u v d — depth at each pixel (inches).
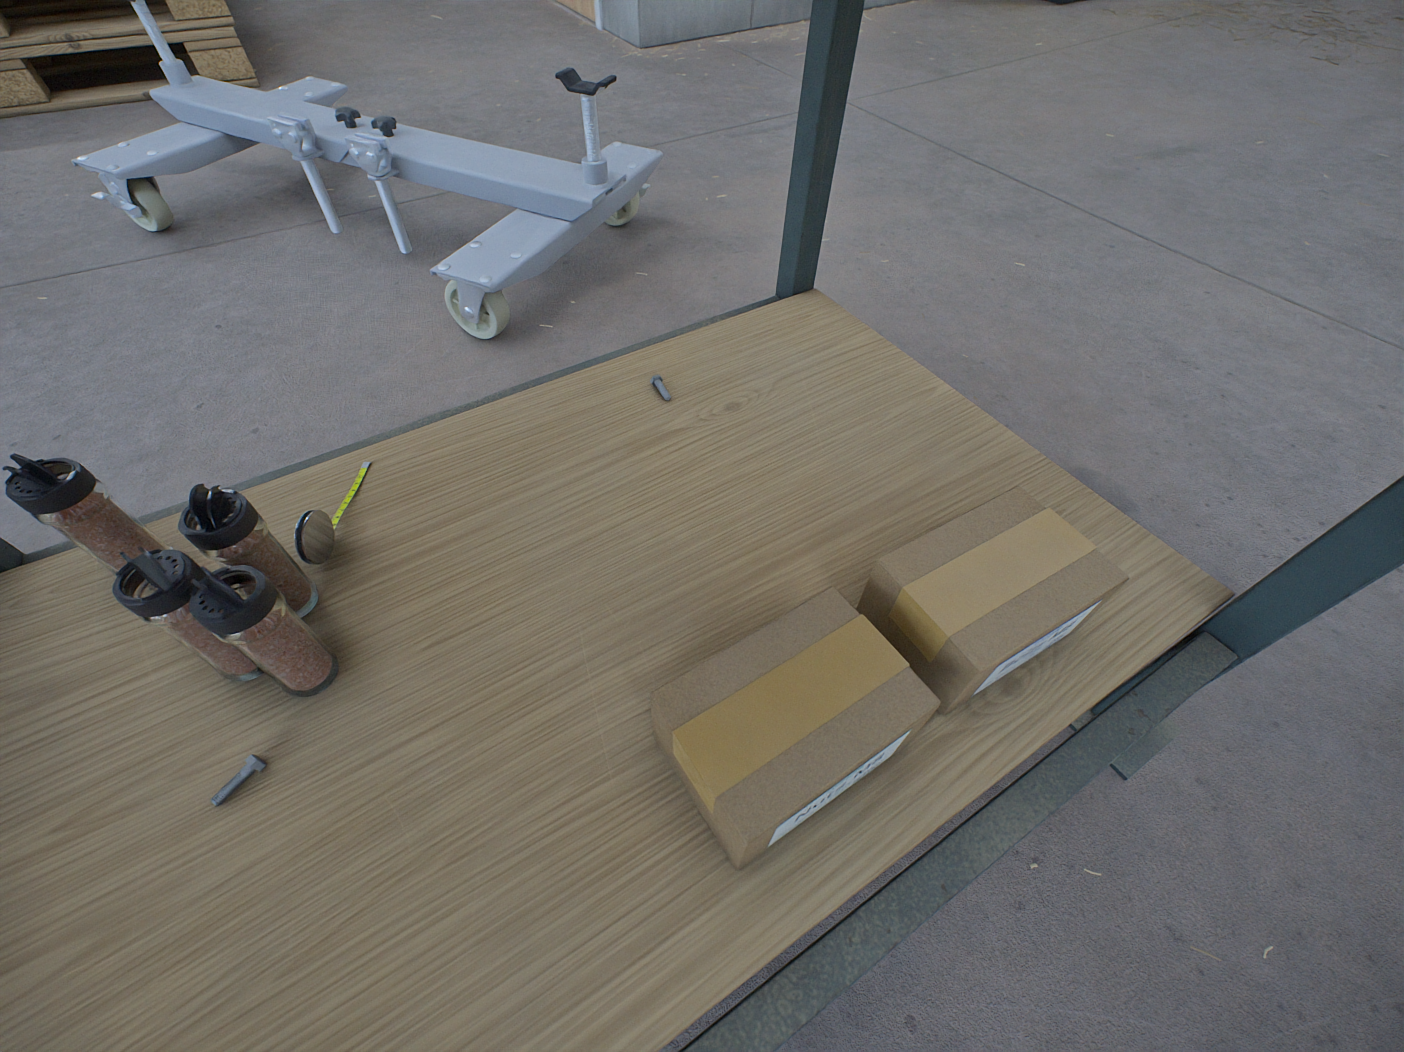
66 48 68.70
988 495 24.75
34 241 53.36
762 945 15.31
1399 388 42.67
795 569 22.43
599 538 23.23
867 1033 20.96
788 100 77.63
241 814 17.10
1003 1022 21.20
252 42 89.19
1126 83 81.76
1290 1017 21.48
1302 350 45.39
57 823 16.97
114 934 15.41
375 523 23.57
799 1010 15.09
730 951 15.23
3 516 34.64
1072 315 48.16
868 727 15.57
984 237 55.89
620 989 14.74
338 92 61.40
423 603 21.38
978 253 54.07
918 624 18.20
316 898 15.86
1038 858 24.33
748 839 13.94
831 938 16.01
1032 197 61.02
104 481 36.35
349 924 15.52
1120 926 22.97
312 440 38.69
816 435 26.83
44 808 17.20
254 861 16.38
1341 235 56.06
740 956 15.16
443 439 26.48
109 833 16.81
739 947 15.28
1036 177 63.91
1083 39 94.06
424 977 14.86
